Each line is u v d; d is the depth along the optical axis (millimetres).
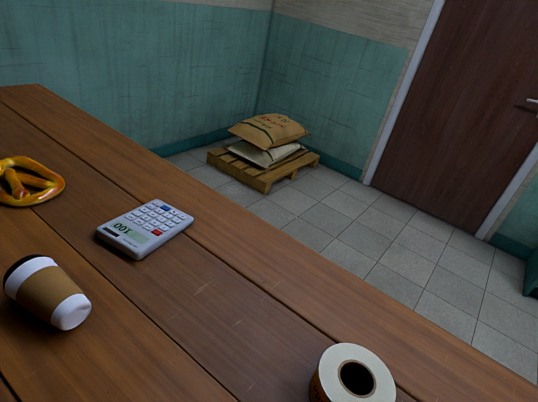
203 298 532
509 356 1723
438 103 2448
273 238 685
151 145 2569
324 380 410
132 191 726
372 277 2016
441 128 2495
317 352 491
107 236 578
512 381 513
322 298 578
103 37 1926
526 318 1975
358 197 2782
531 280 2130
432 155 2597
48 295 426
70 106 1019
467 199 2563
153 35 2163
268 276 596
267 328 509
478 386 495
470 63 2255
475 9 2142
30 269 441
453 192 2603
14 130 844
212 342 473
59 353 422
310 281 605
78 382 399
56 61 1793
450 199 2634
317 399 415
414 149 2659
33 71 1731
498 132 2300
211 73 2712
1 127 844
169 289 534
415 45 2394
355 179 3022
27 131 852
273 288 575
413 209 2789
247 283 574
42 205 638
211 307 521
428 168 2648
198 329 486
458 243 2495
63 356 420
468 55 2246
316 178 2918
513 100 2192
